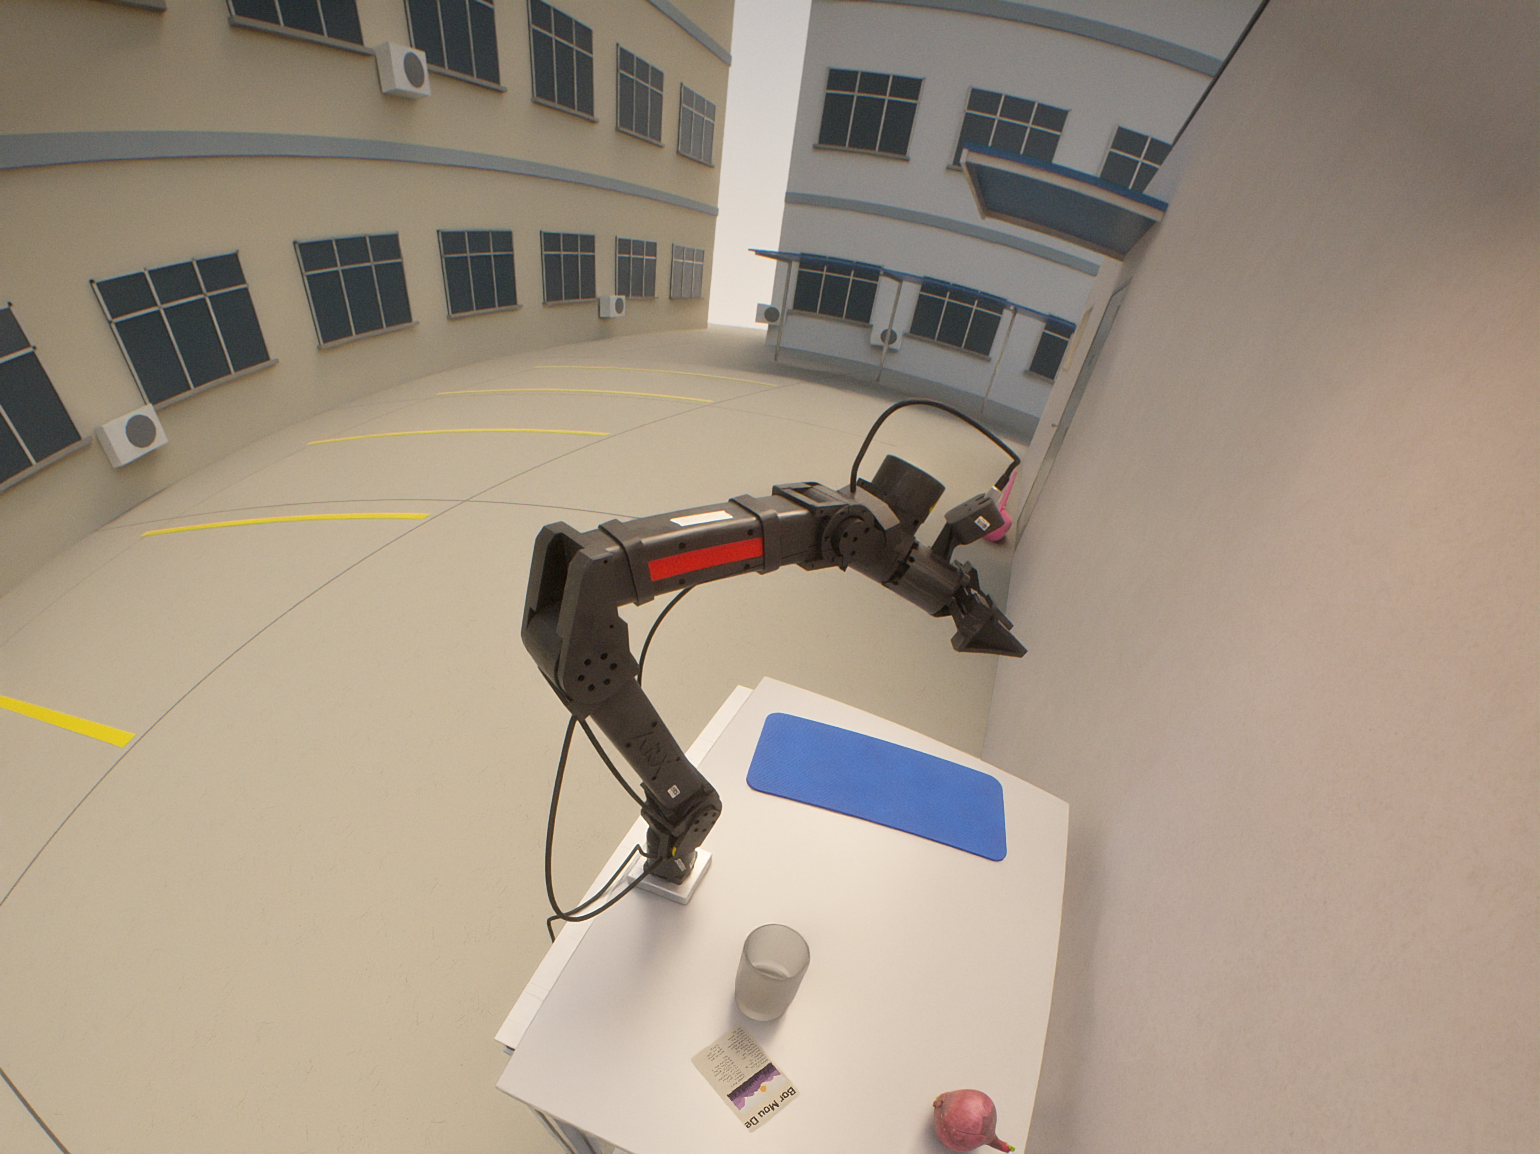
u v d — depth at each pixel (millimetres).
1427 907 234
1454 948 209
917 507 381
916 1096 657
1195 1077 461
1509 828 169
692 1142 615
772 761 843
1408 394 186
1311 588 370
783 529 357
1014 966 742
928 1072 670
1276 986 383
